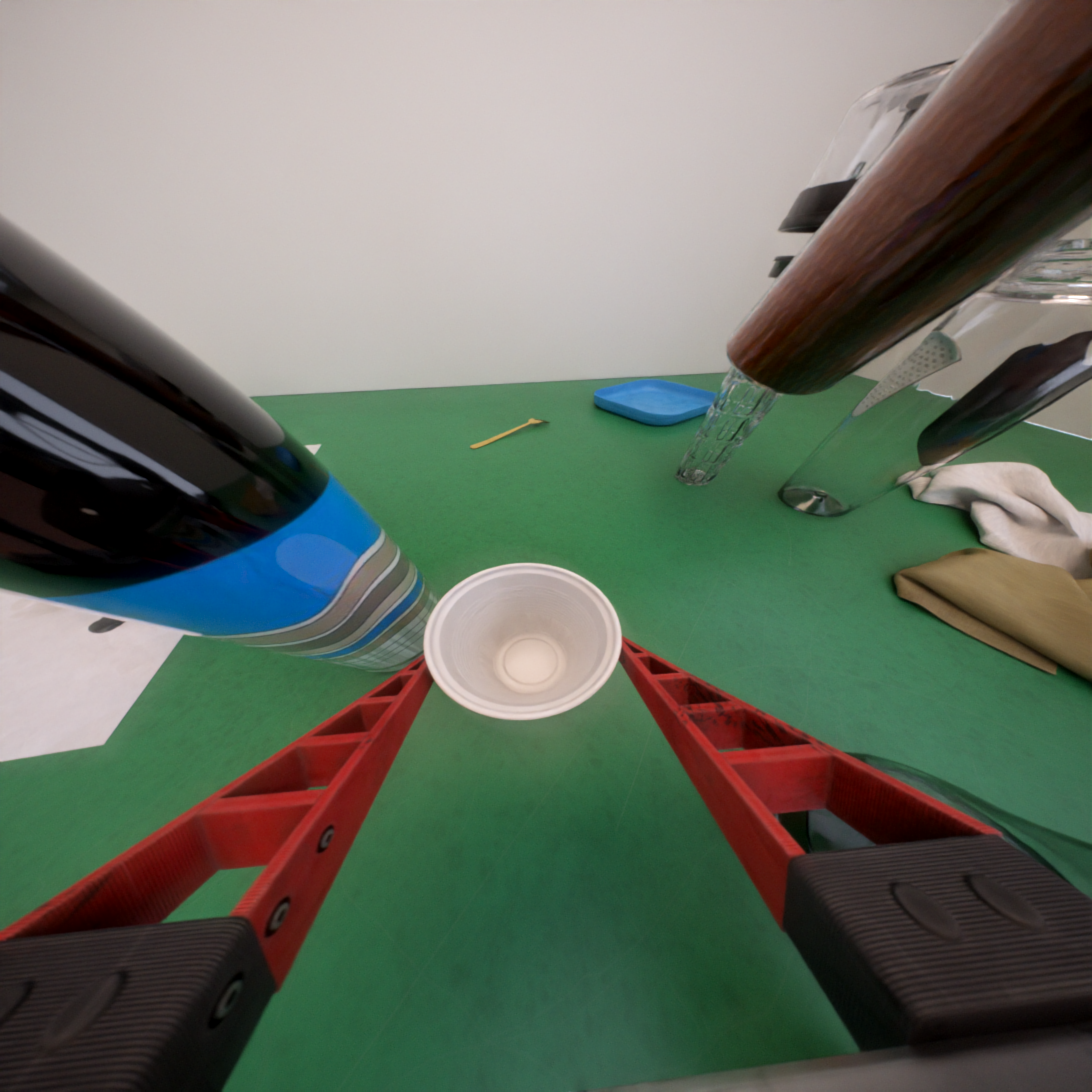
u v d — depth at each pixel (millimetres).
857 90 352
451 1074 88
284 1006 96
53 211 339
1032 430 424
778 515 283
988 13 321
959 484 275
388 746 68
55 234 353
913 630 194
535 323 513
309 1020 94
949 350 169
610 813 130
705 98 340
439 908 111
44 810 131
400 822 128
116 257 375
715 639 190
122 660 181
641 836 125
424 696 91
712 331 572
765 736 62
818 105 357
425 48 290
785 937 106
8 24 254
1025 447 385
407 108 317
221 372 504
